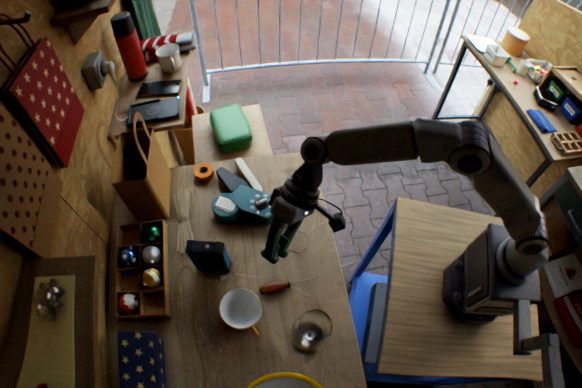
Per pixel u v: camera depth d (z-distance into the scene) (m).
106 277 0.793
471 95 2.584
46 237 0.492
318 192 0.582
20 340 0.372
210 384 0.670
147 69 1.056
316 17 3.160
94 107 0.819
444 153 0.440
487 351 0.736
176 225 0.890
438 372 0.718
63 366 0.357
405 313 0.812
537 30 1.461
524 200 0.455
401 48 2.903
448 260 0.892
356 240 1.837
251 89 2.489
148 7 1.220
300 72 2.614
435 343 0.763
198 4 3.362
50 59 0.521
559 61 1.369
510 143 1.946
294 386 0.654
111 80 0.948
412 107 2.437
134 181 0.731
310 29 3.009
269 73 2.600
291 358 0.712
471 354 0.737
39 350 0.365
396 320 0.802
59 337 0.379
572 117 1.216
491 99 2.026
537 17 1.441
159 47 1.025
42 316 0.390
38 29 0.516
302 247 0.865
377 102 2.447
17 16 0.461
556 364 0.450
